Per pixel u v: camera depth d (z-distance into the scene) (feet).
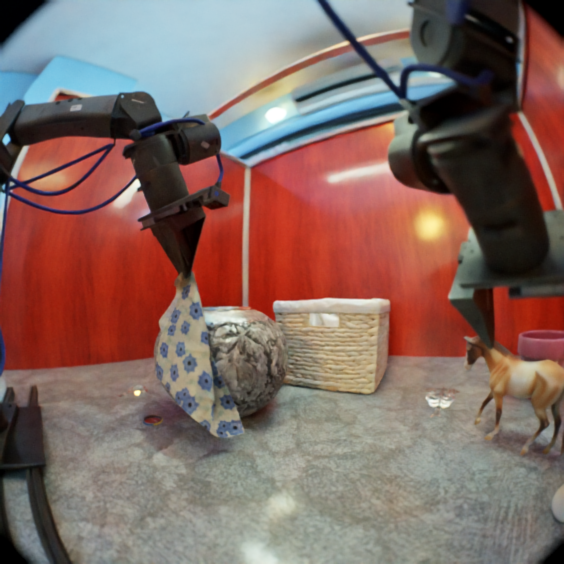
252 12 3.426
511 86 0.179
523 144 1.464
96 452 0.643
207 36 4.214
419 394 1.390
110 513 0.346
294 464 0.805
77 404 1.010
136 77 5.208
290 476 0.724
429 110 0.380
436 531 0.308
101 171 1.942
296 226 3.424
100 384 1.438
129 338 2.305
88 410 0.988
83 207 1.825
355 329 1.591
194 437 0.978
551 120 0.761
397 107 5.761
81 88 3.627
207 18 3.397
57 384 1.187
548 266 0.275
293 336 1.837
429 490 0.507
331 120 7.163
